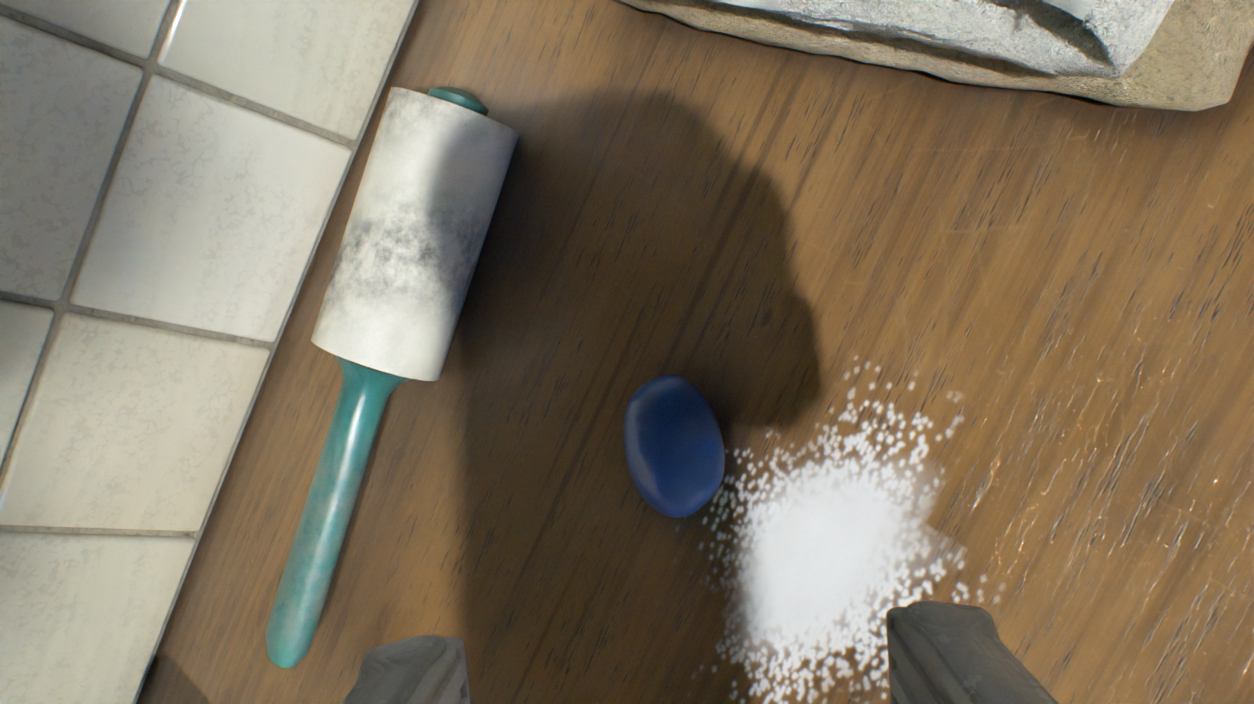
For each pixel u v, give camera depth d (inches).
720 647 12.92
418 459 16.72
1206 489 10.01
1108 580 10.40
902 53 11.92
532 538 15.02
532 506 15.12
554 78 16.23
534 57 16.57
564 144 15.87
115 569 18.93
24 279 15.68
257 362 19.28
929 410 11.80
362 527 17.28
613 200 15.11
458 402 16.37
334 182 18.85
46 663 18.70
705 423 12.83
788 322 13.07
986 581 11.12
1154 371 10.45
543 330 15.53
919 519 11.67
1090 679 10.35
